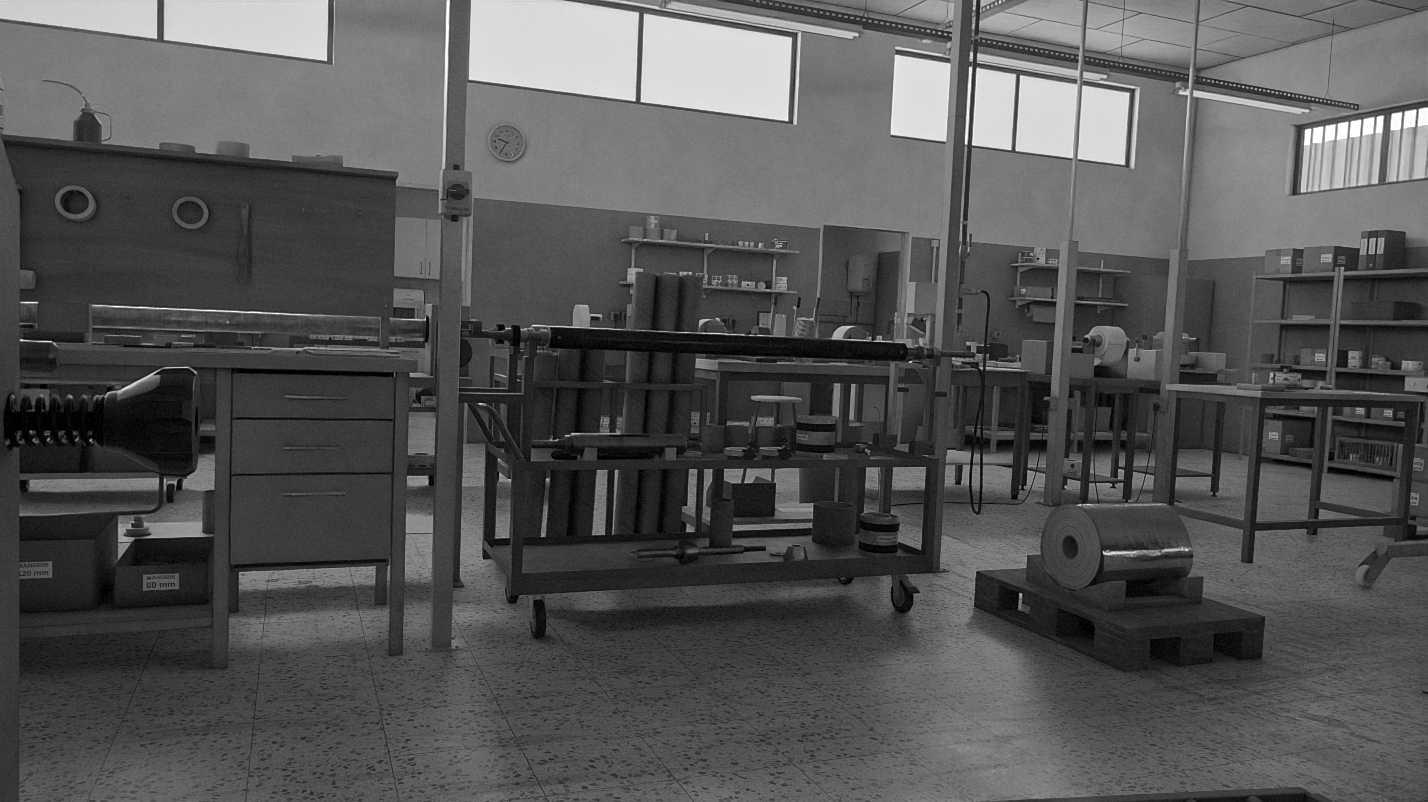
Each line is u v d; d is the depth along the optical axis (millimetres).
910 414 10292
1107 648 3383
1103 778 2487
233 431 2940
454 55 3122
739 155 9404
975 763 2542
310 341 5623
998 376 6792
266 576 4033
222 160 3359
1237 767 2590
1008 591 3929
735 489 4522
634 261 9114
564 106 8780
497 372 8744
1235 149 10859
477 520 5357
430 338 4063
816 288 9798
